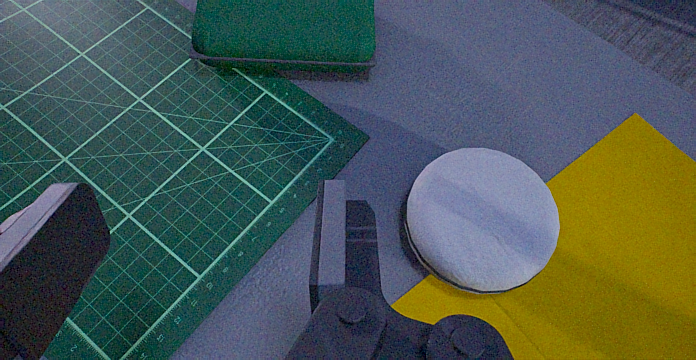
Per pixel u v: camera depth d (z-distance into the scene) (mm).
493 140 257
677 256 232
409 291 218
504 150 255
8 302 87
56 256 100
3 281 85
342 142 249
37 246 94
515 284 201
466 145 255
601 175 251
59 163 235
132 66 264
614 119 268
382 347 75
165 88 258
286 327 208
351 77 271
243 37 243
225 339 205
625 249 233
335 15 252
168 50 270
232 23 244
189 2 290
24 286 90
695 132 266
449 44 286
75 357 196
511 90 273
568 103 271
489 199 209
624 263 229
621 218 240
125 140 243
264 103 258
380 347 73
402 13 295
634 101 274
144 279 212
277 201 232
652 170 254
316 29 247
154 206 228
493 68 279
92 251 114
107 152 239
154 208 227
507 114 265
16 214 105
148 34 274
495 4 303
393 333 78
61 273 101
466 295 218
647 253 232
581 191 246
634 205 244
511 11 301
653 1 1375
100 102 252
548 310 217
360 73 273
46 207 101
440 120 261
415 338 77
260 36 244
